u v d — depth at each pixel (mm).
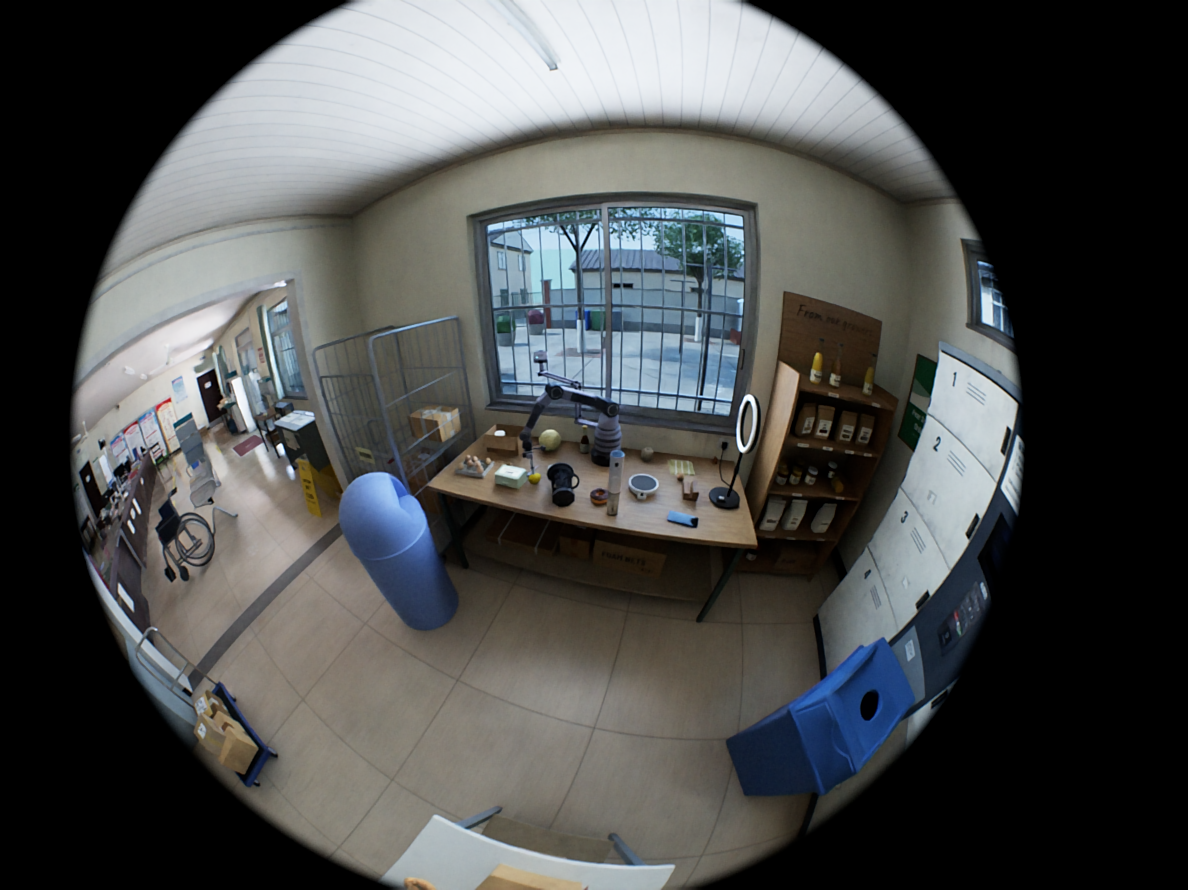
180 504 2234
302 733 632
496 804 571
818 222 843
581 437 2035
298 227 1346
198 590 1168
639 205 1299
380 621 1554
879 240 639
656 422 1797
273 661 1004
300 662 1094
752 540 1096
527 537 1946
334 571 1891
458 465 1753
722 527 1204
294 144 507
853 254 810
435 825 204
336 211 1570
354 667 1198
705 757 683
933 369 571
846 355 1082
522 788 672
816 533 1366
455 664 1344
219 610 1130
